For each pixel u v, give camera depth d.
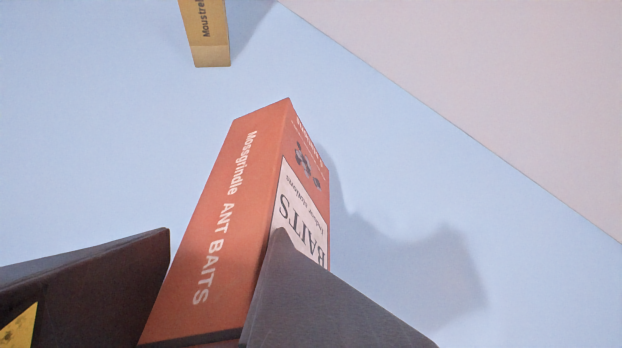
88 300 0.068
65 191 0.286
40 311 0.056
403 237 0.303
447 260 0.298
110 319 0.075
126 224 0.280
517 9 0.252
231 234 0.101
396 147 0.347
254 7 0.418
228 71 0.367
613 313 0.294
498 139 0.343
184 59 0.367
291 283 0.052
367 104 0.369
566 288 0.299
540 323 0.283
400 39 0.342
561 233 0.324
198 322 0.081
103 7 0.388
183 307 0.087
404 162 0.340
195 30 0.318
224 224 0.106
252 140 0.143
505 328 0.277
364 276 0.283
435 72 0.340
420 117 0.369
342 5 0.363
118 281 0.078
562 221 0.331
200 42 0.332
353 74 0.386
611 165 0.282
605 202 0.309
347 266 0.286
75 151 0.304
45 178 0.289
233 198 0.115
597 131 0.272
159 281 0.097
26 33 0.358
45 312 0.058
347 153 0.337
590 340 0.281
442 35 0.308
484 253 0.305
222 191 0.122
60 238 0.268
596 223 0.330
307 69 0.381
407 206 0.318
